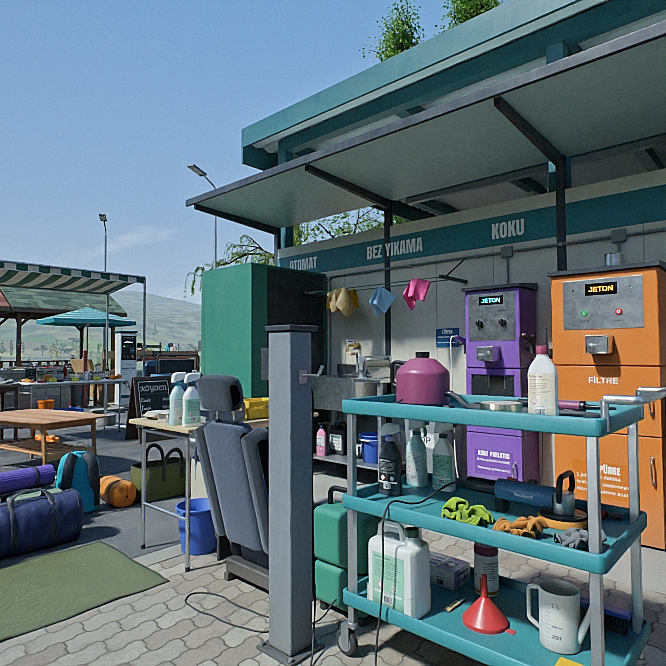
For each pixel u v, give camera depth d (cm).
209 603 217.0
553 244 354.1
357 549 196.9
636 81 263.6
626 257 325.5
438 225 417.8
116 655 179.8
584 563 125.8
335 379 419.7
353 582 177.1
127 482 357.4
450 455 194.4
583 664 140.5
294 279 465.6
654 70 253.7
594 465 126.4
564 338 305.6
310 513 184.6
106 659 177.5
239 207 485.9
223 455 219.8
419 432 204.6
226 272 451.5
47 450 458.6
